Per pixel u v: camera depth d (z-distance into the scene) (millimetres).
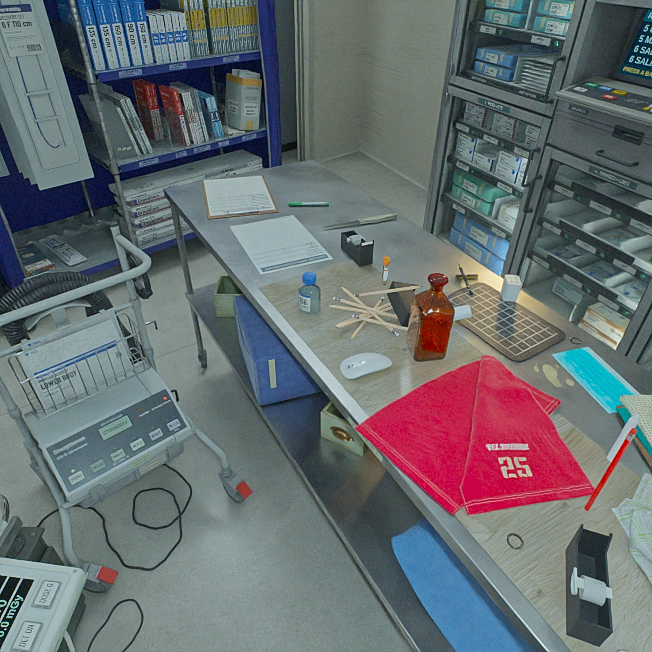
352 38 4016
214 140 2745
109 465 1448
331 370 1022
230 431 1989
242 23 2581
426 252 1417
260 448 1925
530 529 753
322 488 1306
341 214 1603
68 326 1446
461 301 1223
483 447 845
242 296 1652
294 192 1735
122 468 1465
